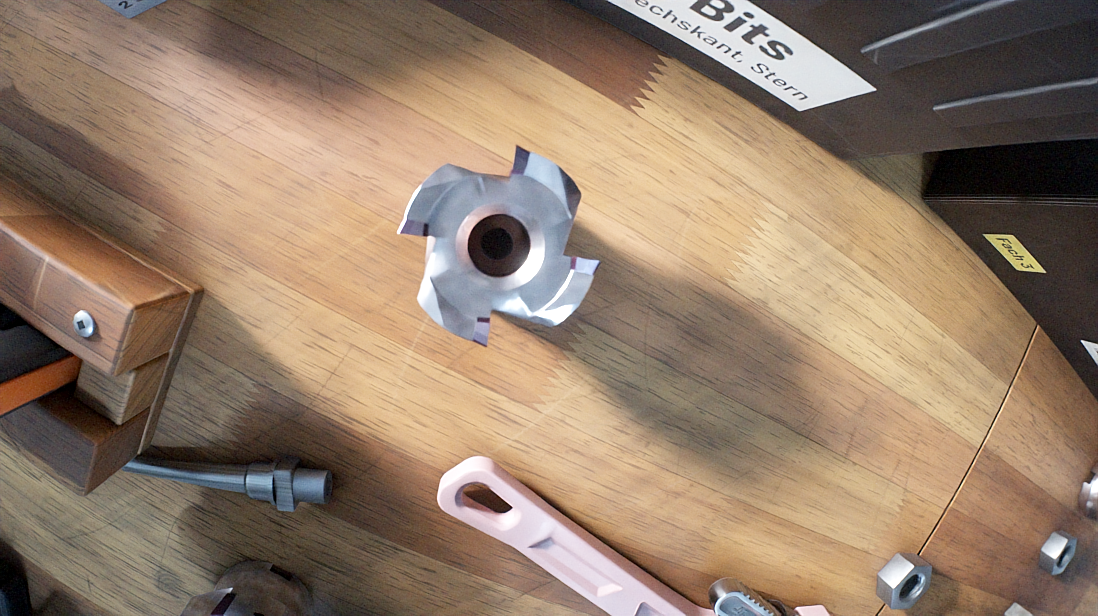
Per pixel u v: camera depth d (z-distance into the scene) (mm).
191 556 220
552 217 172
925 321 249
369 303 214
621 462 238
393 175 209
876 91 155
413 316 217
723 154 223
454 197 167
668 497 243
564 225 173
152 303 163
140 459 204
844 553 264
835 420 250
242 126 198
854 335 244
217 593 198
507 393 227
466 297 172
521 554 238
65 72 182
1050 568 288
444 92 206
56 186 189
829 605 269
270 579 214
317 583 229
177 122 194
